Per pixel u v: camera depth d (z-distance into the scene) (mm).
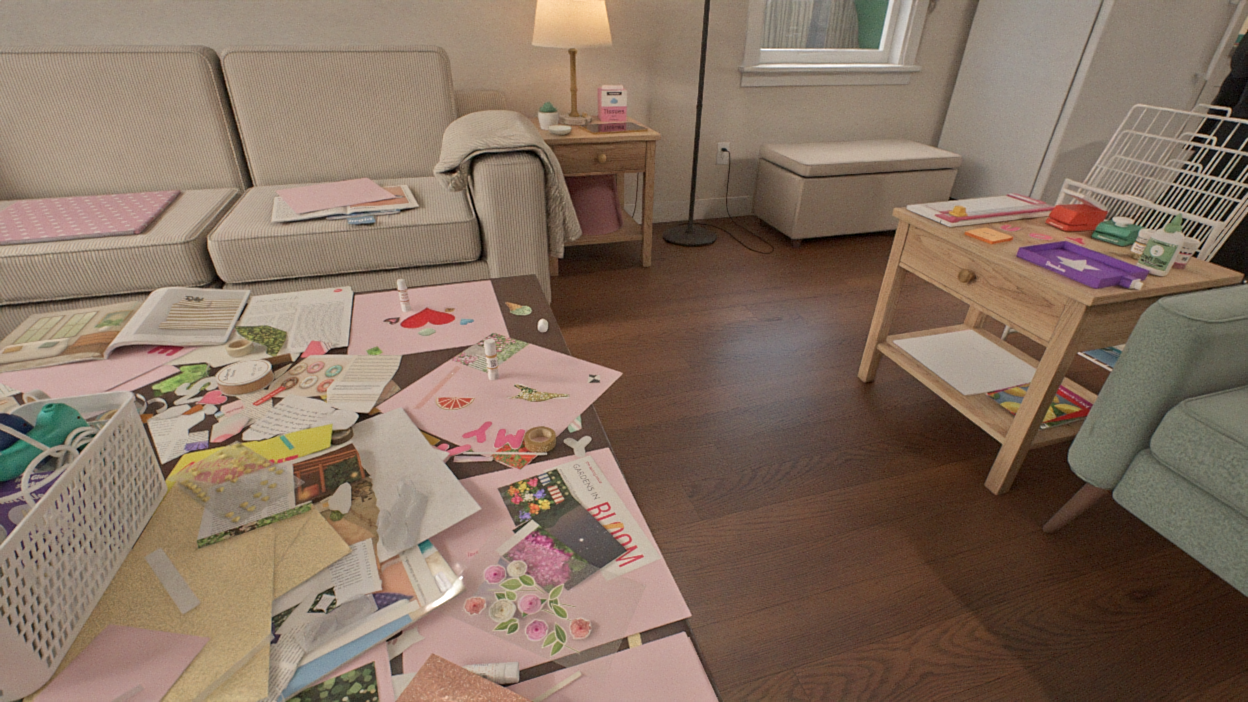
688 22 2767
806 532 1351
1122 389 1140
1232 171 1964
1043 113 2832
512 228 1885
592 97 2809
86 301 1648
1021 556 1304
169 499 786
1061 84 2731
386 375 1057
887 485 1490
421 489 800
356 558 699
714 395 1817
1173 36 2653
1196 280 1235
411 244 1815
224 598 648
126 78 1917
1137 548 1329
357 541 721
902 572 1260
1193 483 1072
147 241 1621
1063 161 2835
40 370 1045
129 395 732
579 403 996
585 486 824
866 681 1054
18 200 1895
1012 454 1399
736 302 2387
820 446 1617
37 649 559
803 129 3223
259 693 556
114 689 563
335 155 2179
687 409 1751
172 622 625
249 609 635
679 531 1346
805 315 2299
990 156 3139
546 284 2035
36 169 1937
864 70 3090
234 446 875
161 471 835
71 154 1950
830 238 3070
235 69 1994
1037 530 1370
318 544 714
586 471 850
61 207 1808
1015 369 1691
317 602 649
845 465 1552
